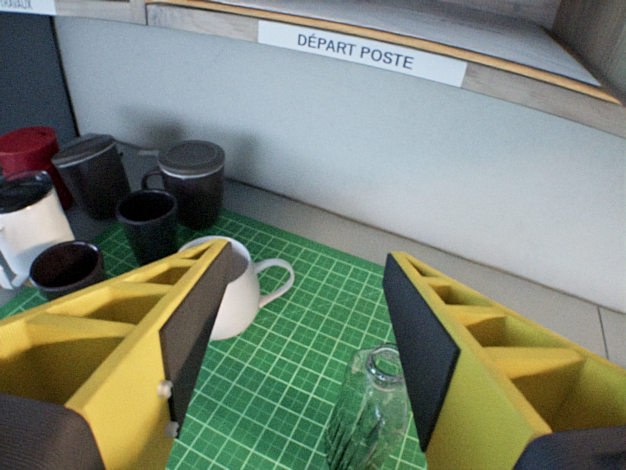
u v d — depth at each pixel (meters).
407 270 0.085
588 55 0.216
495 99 0.437
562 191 0.461
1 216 0.365
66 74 0.723
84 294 0.057
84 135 0.763
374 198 0.590
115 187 0.512
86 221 0.545
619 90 0.156
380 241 0.580
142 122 0.707
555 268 0.523
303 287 0.484
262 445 0.324
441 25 0.203
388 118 0.509
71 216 0.550
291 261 0.520
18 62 0.618
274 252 0.531
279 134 0.596
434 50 0.145
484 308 0.066
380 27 0.164
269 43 0.178
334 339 0.426
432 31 0.176
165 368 0.054
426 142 0.505
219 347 0.401
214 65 0.573
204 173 0.479
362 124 0.529
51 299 0.335
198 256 0.088
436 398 0.058
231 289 0.356
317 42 0.168
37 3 0.223
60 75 0.711
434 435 0.059
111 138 0.503
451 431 0.053
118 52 0.635
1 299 0.413
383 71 0.476
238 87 0.578
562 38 0.301
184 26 0.192
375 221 0.613
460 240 0.566
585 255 0.492
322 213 0.622
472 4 0.385
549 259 0.520
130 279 0.067
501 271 0.565
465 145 0.485
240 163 0.663
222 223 0.570
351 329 0.439
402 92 0.481
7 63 0.599
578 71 0.152
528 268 0.542
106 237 0.518
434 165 0.519
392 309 0.091
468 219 0.542
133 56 0.627
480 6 0.383
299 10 0.182
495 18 0.308
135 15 0.198
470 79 0.151
